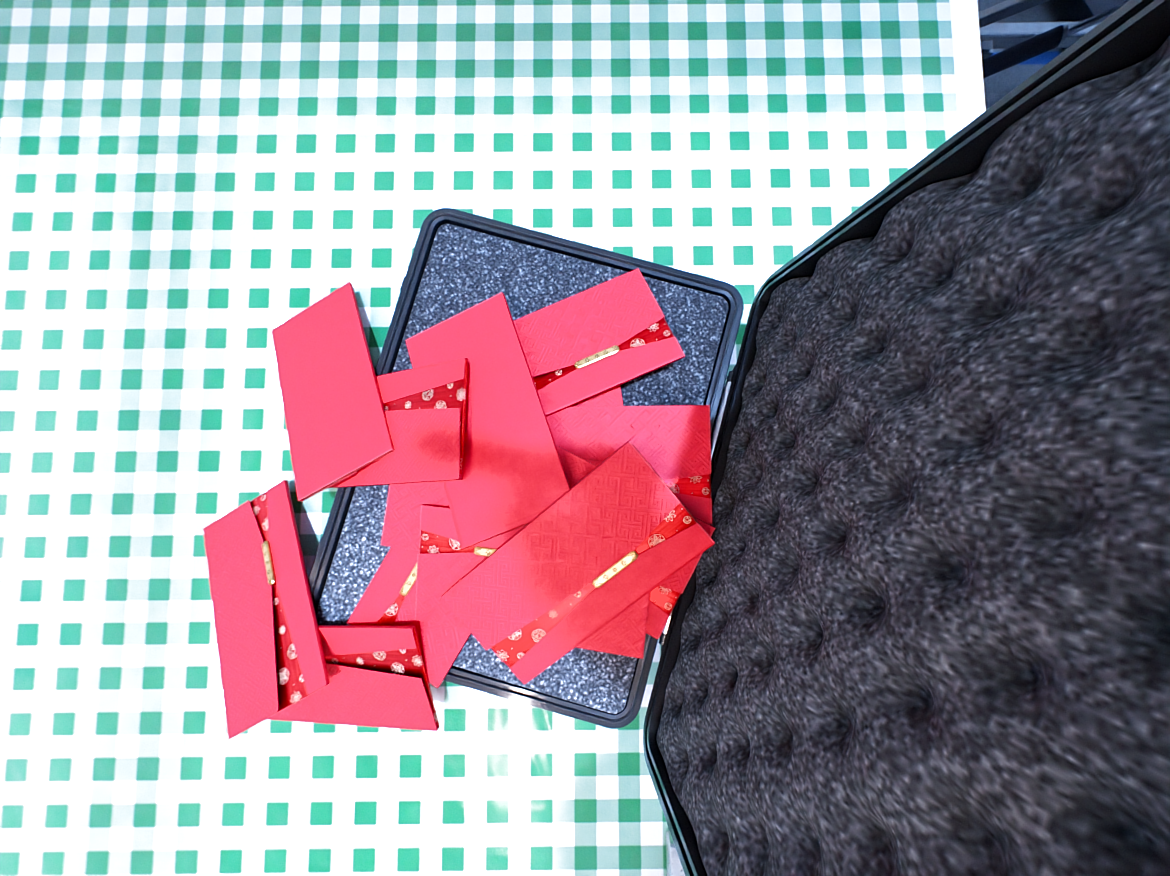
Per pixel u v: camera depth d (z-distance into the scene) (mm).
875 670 131
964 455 124
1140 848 77
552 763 308
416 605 268
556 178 339
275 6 349
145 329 330
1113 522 87
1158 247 93
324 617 286
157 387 327
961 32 352
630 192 338
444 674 269
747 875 157
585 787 307
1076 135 115
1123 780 77
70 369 327
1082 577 90
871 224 196
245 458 323
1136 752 75
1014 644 101
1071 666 88
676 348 277
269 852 303
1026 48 904
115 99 343
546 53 346
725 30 348
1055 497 102
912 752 113
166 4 349
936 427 134
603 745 309
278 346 319
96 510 320
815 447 187
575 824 305
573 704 280
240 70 345
